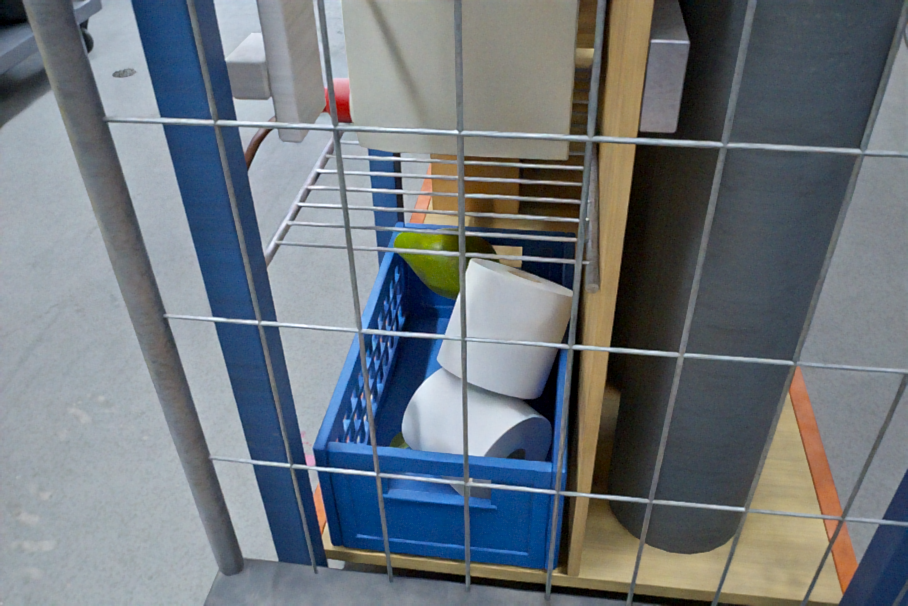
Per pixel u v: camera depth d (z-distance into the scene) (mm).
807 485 883
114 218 500
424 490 875
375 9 661
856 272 1423
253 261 576
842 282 1400
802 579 789
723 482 745
